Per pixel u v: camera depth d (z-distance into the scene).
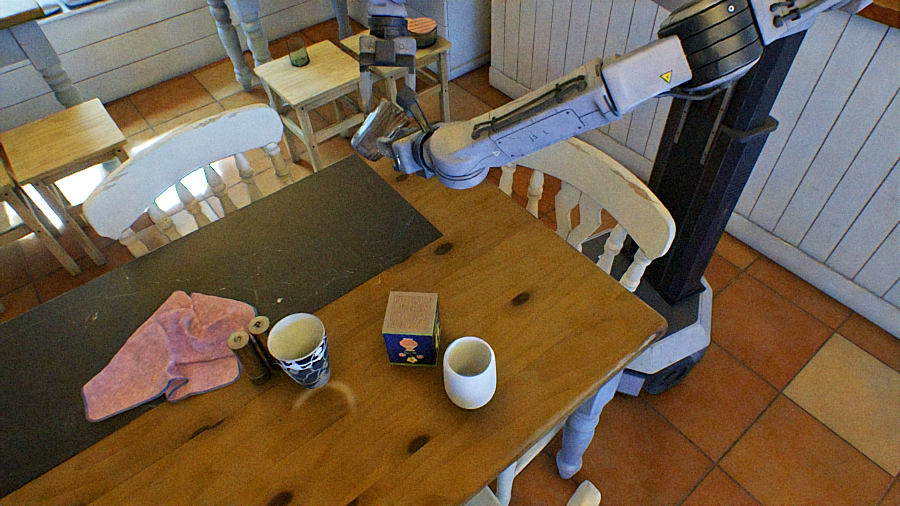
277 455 0.811
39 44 1.918
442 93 2.367
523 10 2.368
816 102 1.612
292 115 2.686
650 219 1.006
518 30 2.455
